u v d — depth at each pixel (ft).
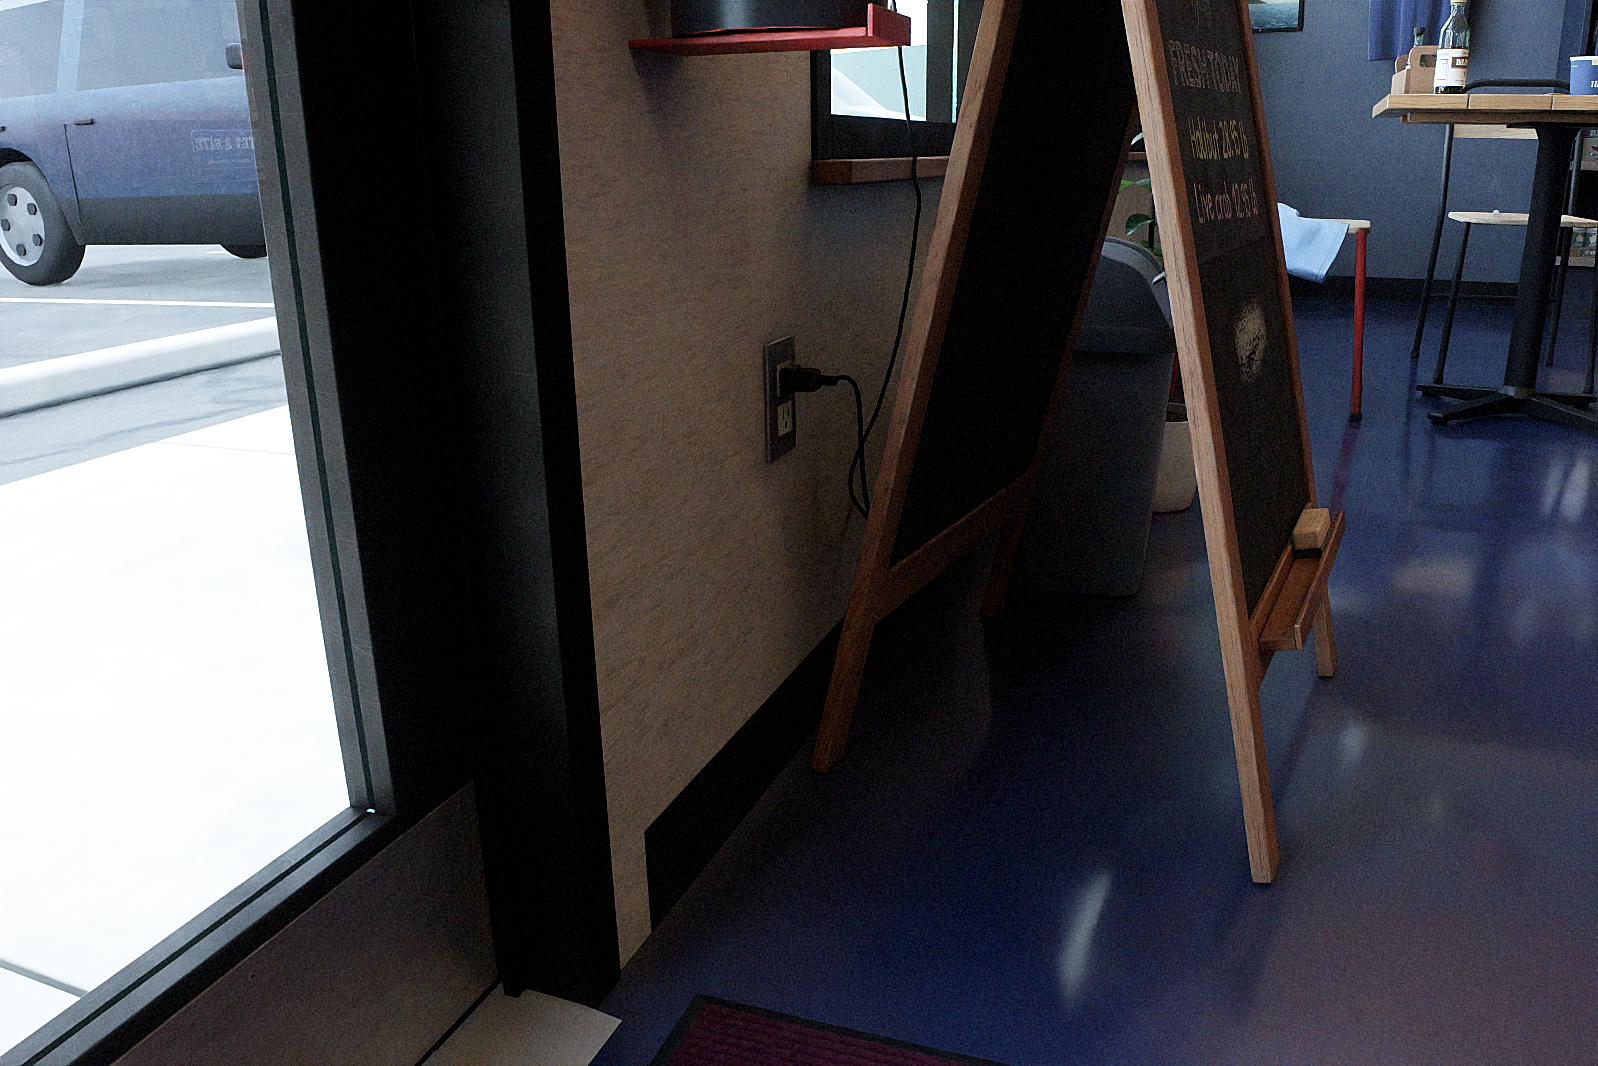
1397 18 15.221
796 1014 2.963
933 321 3.465
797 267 3.815
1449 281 16.217
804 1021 2.927
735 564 3.588
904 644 5.192
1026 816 3.837
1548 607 5.467
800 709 4.260
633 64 2.724
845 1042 2.836
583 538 2.701
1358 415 9.228
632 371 2.875
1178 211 3.031
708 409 3.299
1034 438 5.050
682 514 3.213
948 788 4.016
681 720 3.338
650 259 2.900
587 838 2.855
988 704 4.619
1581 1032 2.803
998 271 3.857
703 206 3.140
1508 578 5.848
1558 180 8.751
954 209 3.314
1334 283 16.770
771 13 2.463
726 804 3.698
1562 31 14.771
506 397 2.508
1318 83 16.073
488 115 2.323
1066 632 5.291
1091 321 5.248
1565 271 11.224
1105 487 5.510
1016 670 4.915
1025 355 4.480
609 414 2.793
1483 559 6.125
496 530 2.623
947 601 5.675
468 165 2.373
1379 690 4.665
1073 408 5.427
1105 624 5.371
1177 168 3.064
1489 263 15.970
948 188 3.304
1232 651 3.284
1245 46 4.266
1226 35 3.979
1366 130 16.034
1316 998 2.968
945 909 3.371
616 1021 2.942
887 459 3.642
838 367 4.287
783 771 4.144
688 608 3.308
